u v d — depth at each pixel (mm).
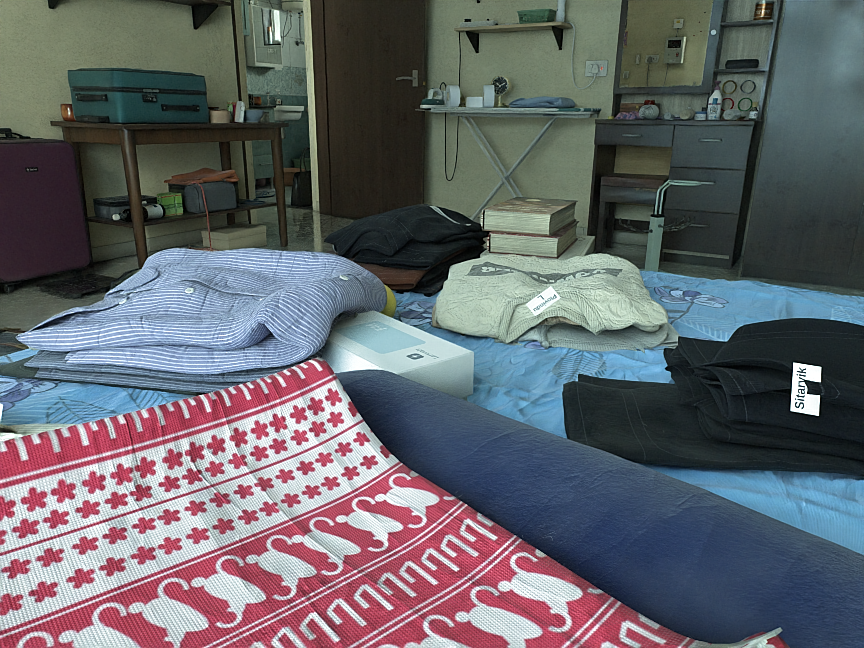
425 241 1206
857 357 689
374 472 419
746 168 3434
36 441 356
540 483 421
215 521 368
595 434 609
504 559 342
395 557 351
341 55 4800
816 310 1081
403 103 4562
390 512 386
